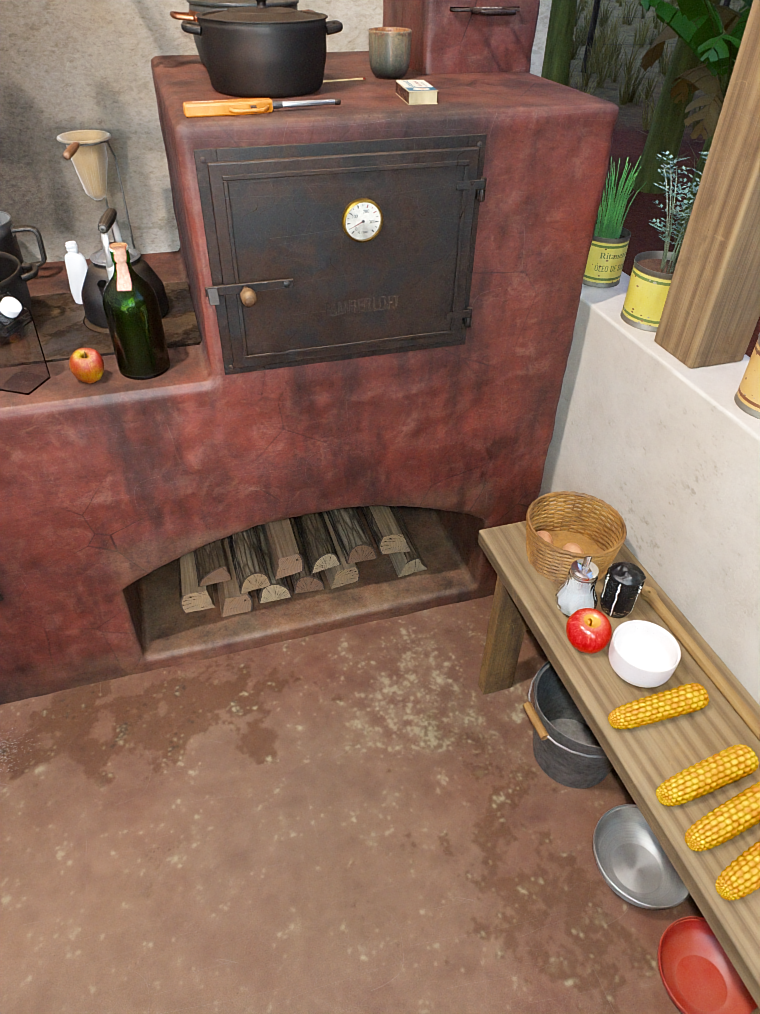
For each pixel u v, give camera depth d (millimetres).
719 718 1181
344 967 1280
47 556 1467
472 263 1324
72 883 1383
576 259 1400
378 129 1136
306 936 1318
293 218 1162
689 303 1262
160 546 1536
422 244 1257
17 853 1426
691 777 1056
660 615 1342
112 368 1361
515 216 1304
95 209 1736
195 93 1236
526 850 1448
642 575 1294
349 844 1451
